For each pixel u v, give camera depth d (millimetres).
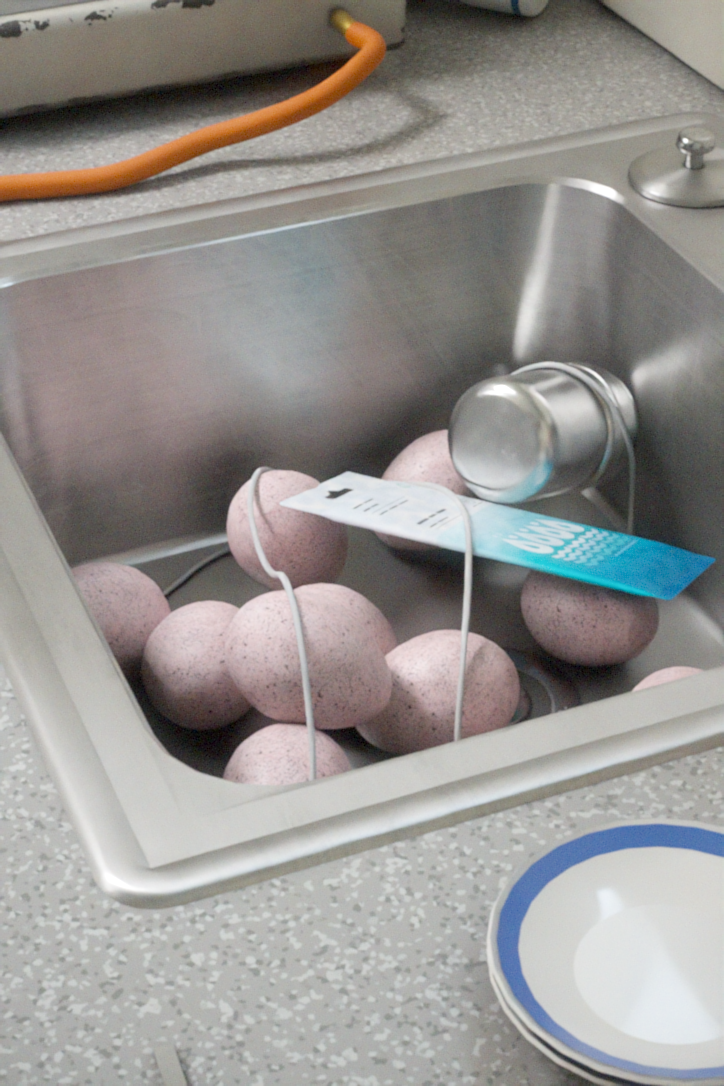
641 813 715
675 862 671
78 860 701
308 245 1088
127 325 1071
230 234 1071
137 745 744
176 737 1014
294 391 1126
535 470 1052
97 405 1086
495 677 965
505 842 704
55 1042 636
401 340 1137
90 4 1158
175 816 714
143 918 678
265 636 927
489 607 1094
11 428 1065
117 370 1080
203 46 1183
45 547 845
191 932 673
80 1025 642
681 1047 615
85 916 679
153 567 1129
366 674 936
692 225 1067
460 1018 641
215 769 994
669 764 735
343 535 1078
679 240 1054
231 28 1184
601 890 665
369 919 676
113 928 675
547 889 660
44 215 1094
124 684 775
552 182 1117
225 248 1071
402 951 664
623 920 659
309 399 1132
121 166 1109
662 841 674
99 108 1205
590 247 1124
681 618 1084
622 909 663
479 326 1151
